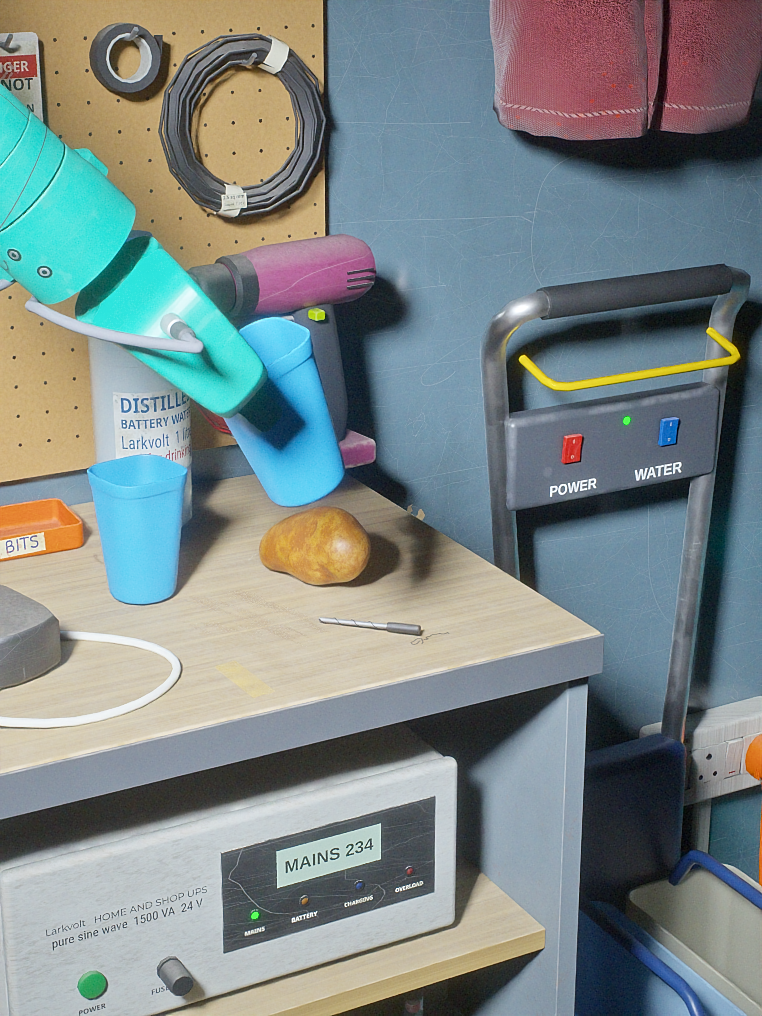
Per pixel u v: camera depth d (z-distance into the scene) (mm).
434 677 1306
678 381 1904
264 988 1401
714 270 1742
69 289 1016
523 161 1738
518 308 1657
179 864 1323
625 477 1796
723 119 1679
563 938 1463
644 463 1802
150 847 1307
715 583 2012
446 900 1452
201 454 1670
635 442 1789
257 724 1248
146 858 1308
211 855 1334
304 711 1263
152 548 1393
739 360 1934
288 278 1497
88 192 1003
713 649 2040
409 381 1751
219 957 1364
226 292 1474
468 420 1796
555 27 1567
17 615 1293
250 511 1607
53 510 1575
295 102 1566
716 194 1855
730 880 1859
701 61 1631
